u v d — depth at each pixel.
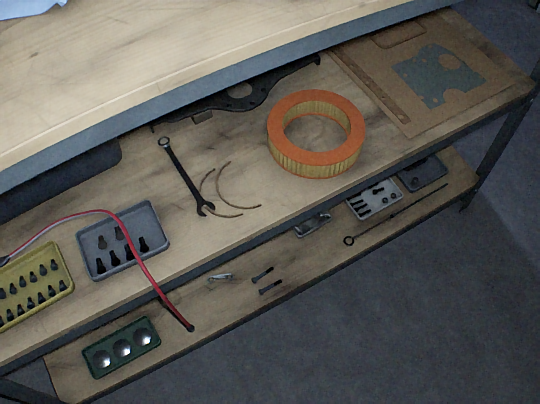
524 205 1.312
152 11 0.425
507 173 1.368
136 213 0.726
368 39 0.920
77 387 0.935
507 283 1.194
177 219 0.724
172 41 0.402
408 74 0.871
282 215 0.727
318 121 0.817
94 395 0.935
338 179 0.758
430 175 1.191
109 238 0.705
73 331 0.657
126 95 0.372
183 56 0.391
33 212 0.732
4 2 0.444
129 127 0.409
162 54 0.393
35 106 0.368
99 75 0.383
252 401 1.059
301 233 1.096
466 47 0.916
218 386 1.076
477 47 0.924
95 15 0.426
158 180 0.759
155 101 0.402
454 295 1.181
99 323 0.681
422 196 1.163
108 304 0.657
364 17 0.453
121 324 1.006
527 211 1.302
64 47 0.403
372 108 0.833
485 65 0.891
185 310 1.024
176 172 0.767
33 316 0.645
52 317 0.645
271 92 0.851
